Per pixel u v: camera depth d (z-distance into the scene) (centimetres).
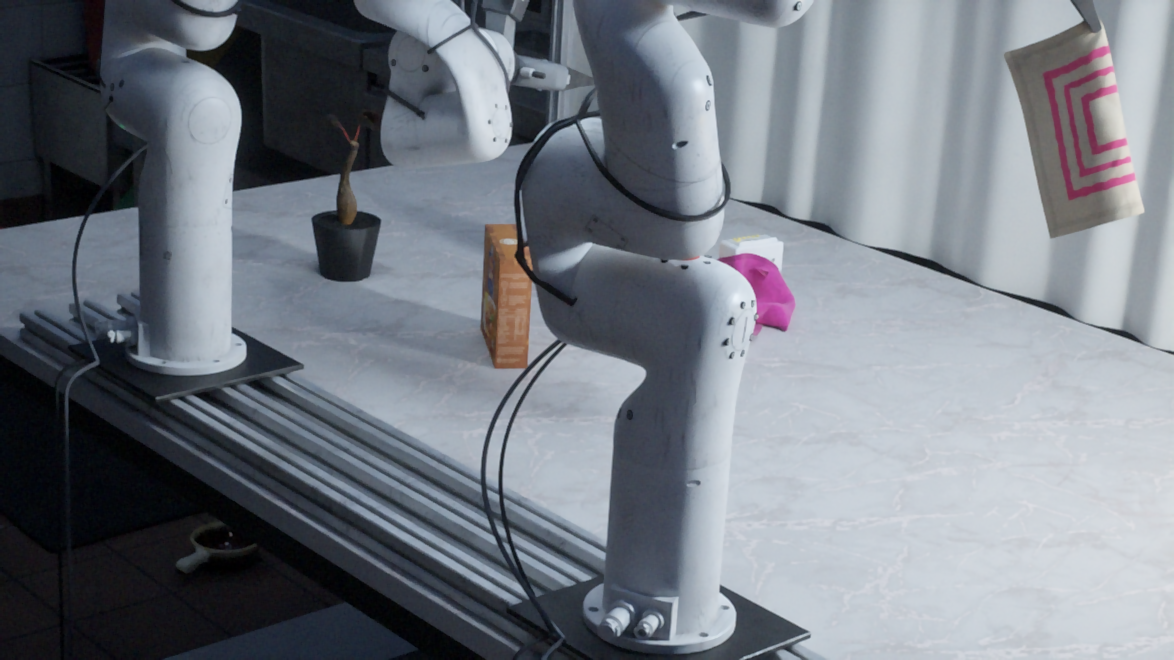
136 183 492.0
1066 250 275.9
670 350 169.7
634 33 157.4
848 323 267.7
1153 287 264.8
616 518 177.4
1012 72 205.7
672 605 176.3
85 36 571.1
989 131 280.2
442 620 191.4
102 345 235.5
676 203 163.1
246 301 262.5
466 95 221.7
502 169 323.7
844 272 286.7
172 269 226.3
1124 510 219.1
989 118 280.0
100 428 235.3
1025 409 243.8
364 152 421.8
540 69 239.2
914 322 269.5
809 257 291.9
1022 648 189.8
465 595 190.4
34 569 395.2
